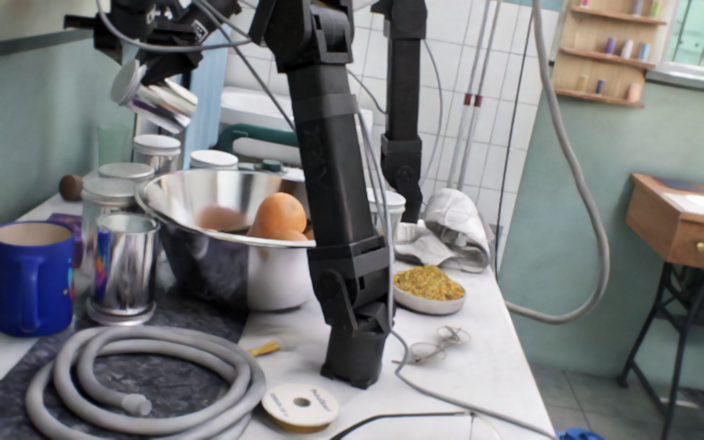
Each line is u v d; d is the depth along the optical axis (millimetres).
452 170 2285
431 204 1244
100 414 666
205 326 883
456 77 2537
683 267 2438
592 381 2767
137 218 862
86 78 1331
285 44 776
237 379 738
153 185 987
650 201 2403
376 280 806
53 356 768
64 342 747
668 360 2791
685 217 2159
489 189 2636
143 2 963
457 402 810
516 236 2685
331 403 745
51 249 779
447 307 1019
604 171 2608
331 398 753
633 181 2547
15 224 828
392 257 821
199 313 912
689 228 2178
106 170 1024
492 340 981
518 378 893
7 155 1076
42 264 775
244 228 1069
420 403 803
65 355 726
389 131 1296
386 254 817
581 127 2570
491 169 2616
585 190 2103
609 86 2521
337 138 787
